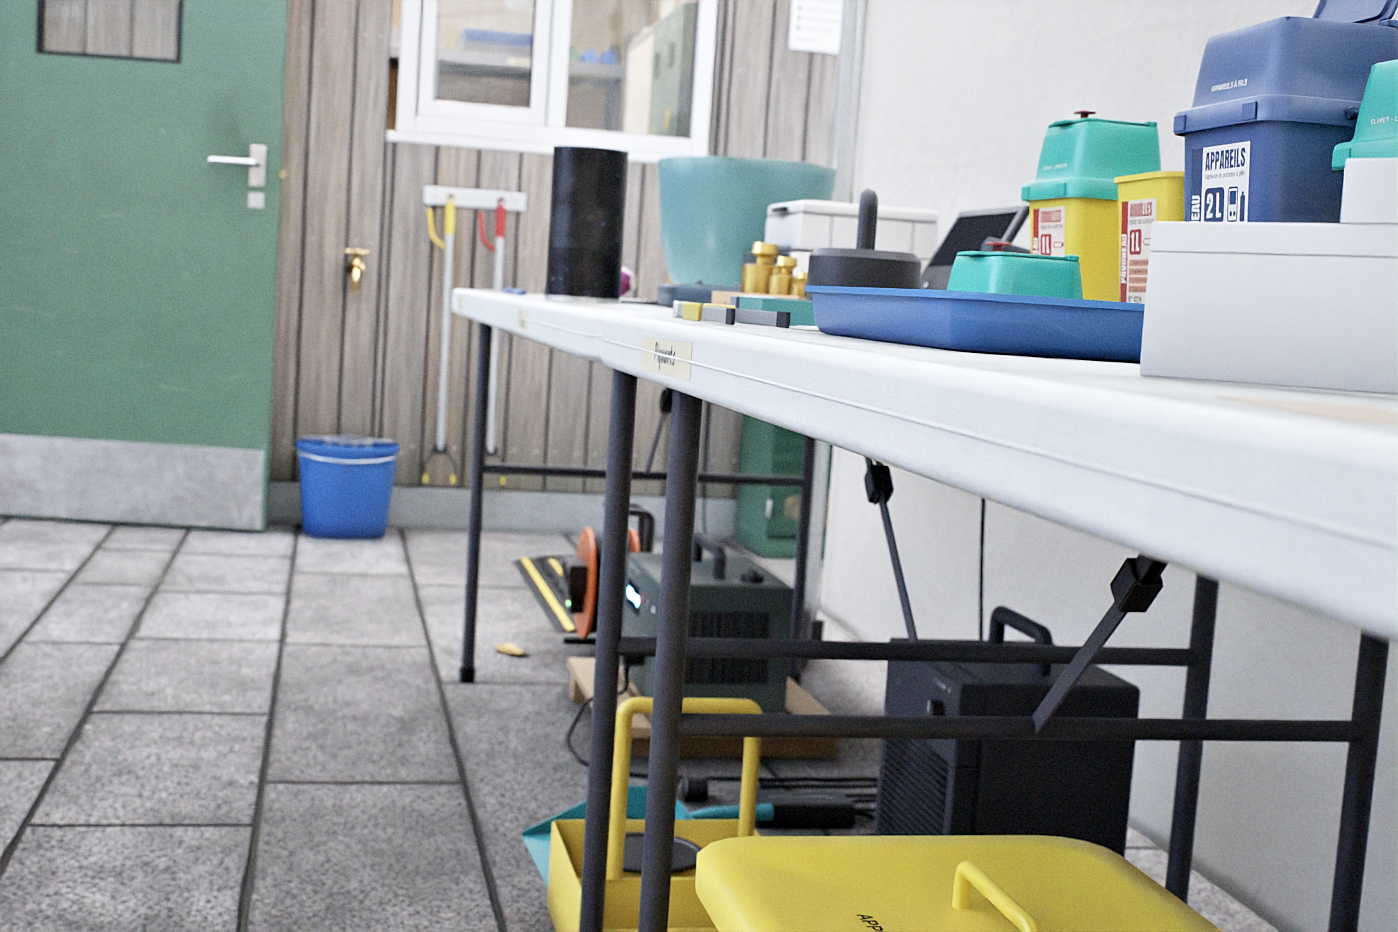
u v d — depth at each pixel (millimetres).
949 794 1882
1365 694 1511
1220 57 1137
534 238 5106
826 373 781
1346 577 378
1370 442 378
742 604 2825
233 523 4809
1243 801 2053
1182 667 2212
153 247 4721
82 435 4769
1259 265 649
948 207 3176
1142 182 1283
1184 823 1823
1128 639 2358
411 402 5085
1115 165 1408
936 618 3063
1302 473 397
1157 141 1420
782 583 2880
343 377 5034
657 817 1381
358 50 4936
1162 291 675
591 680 3025
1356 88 1074
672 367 1129
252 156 4702
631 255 5174
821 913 1143
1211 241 661
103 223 4709
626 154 2210
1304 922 1915
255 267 4738
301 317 4991
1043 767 1897
